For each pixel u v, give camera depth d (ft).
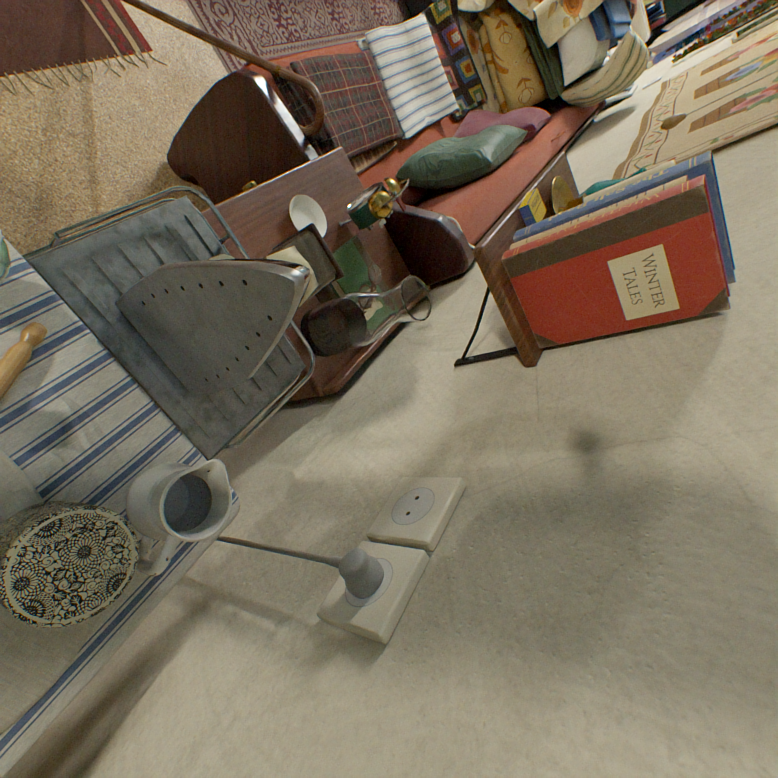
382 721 0.975
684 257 1.433
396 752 0.907
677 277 1.478
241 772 1.050
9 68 3.506
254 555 1.814
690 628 0.821
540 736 0.803
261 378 1.685
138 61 4.270
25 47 3.597
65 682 1.107
